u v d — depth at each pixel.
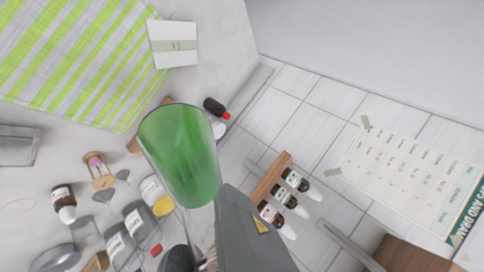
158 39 0.315
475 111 0.371
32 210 0.323
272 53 0.644
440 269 0.211
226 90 0.567
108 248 0.467
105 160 0.379
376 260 0.327
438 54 0.437
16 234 0.324
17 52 0.212
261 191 0.315
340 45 0.550
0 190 0.272
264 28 0.708
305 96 0.531
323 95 0.511
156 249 0.441
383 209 0.369
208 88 0.499
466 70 0.403
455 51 0.425
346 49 0.537
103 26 0.258
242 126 0.577
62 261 0.433
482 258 0.298
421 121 0.400
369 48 0.510
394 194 0.371
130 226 0.466
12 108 0.236
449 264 0.205
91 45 0.260
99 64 0.279
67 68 0.253
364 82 0.480
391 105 0.435
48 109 0.262
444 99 0.399
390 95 0.440
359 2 0.582
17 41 0.208
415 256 0.255
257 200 0.313
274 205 0.452
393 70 0.463
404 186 0.370
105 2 0.246
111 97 0.318
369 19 0.545
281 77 0.590
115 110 0.336
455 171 0.349
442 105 0.396
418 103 0.415
